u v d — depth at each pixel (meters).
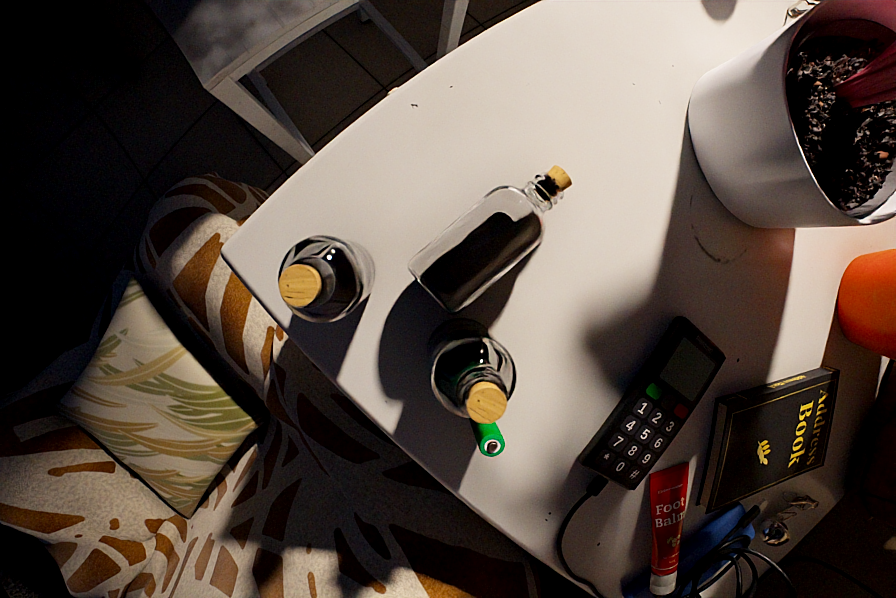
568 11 0.240
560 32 0.242
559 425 0.272
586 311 0.265
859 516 0.369
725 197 0.256
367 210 0.243
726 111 0.210
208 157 1.008
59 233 0.957
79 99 0.918
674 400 0.265
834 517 0.385
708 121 0.232
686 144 0.260
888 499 0.295
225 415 0.607
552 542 0.284
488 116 0.244
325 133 1.045
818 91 0.178
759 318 0.284
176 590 0.492
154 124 0.964
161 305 0.640
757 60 0.177
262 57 0.371
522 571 0.424
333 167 0.237
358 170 0.239
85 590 0.508
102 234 0.980
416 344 0.255
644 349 0.273
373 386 0.255
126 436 0.580
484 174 0.248
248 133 1.016
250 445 0.668
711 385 0.284
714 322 0.278
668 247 0.267
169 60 0.942
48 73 0.900
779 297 0.285
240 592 0.406
